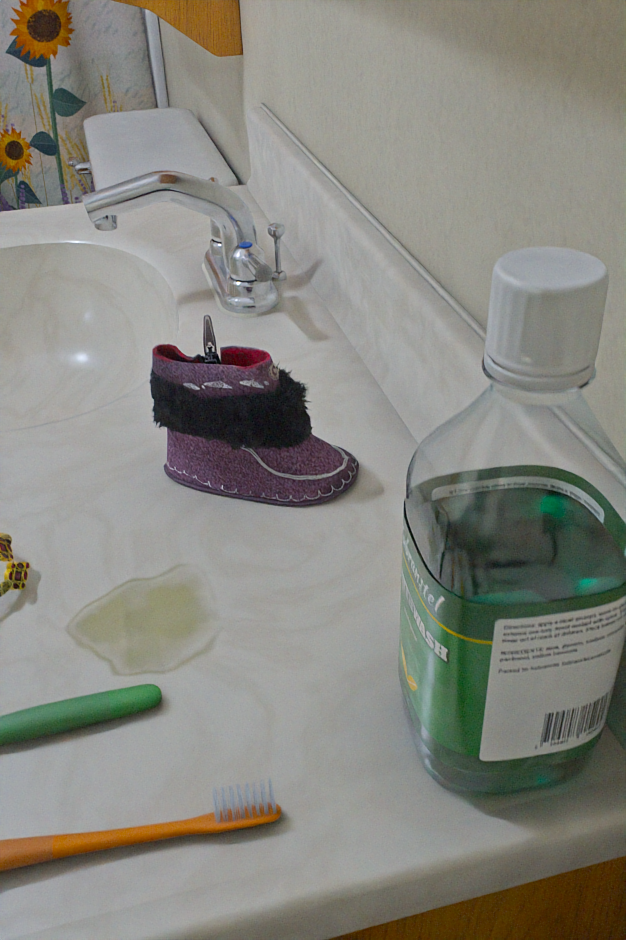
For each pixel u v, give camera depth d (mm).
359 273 713
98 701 420
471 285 554
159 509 561
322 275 836
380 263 656
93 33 2053
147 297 946
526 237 472
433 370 582
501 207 495
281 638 464
